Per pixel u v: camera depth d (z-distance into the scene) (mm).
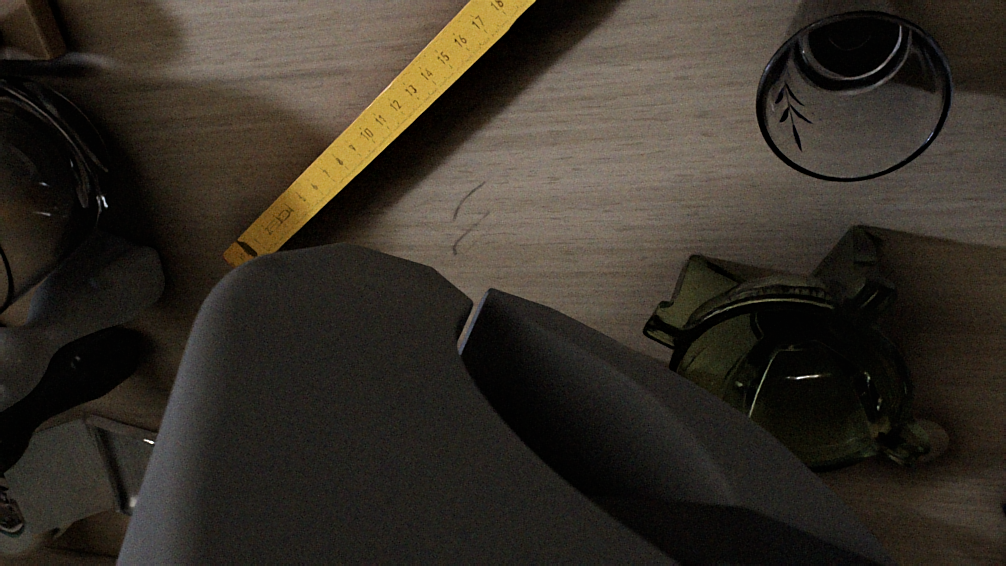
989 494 391
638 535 69
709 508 74
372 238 410
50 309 422
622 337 400
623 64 321
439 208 387
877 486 408
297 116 380
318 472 57
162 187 431
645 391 98
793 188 331
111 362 493
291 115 381
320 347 73
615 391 102
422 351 81
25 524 625
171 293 478
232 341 68
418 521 57
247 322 72
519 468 68
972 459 382
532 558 58
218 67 377
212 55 375
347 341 77
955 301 339
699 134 329
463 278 408
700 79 316
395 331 84
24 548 636
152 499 61
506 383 118
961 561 421
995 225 316
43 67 408
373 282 101
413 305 96
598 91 330
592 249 375
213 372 64
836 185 325
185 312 485
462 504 60
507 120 350
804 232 340
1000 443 372
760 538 70
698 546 68
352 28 346
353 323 81
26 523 625
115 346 492
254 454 56
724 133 325
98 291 434
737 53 306
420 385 74
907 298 344
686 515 73
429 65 323
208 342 68
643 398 98
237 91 382
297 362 69
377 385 71
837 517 84
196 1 361
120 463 602
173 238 451
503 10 302
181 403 62
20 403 462
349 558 51
